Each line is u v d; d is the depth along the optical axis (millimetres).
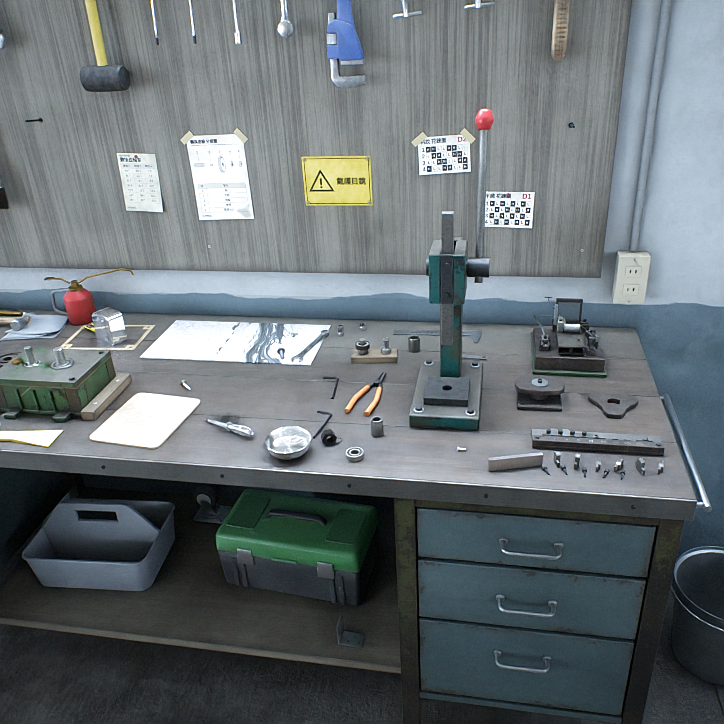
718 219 1609
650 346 1785
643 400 1456
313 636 1745
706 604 1963
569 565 1301
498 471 1270
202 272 1922
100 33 1589
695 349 1767
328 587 1813
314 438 1394
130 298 2004
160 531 1946
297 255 1811
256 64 1605
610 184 1586
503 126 1570
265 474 1317
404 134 1618
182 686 1896
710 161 1555
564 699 1474
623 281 1674
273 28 1561
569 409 1440
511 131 1572
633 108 1533
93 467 1391
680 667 1868
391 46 1534
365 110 1608
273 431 1371
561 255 1684
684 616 1792
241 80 1628
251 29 1571
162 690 1888
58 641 2053
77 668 1966
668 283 1700
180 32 1602
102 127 1744
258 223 1789
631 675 1403
